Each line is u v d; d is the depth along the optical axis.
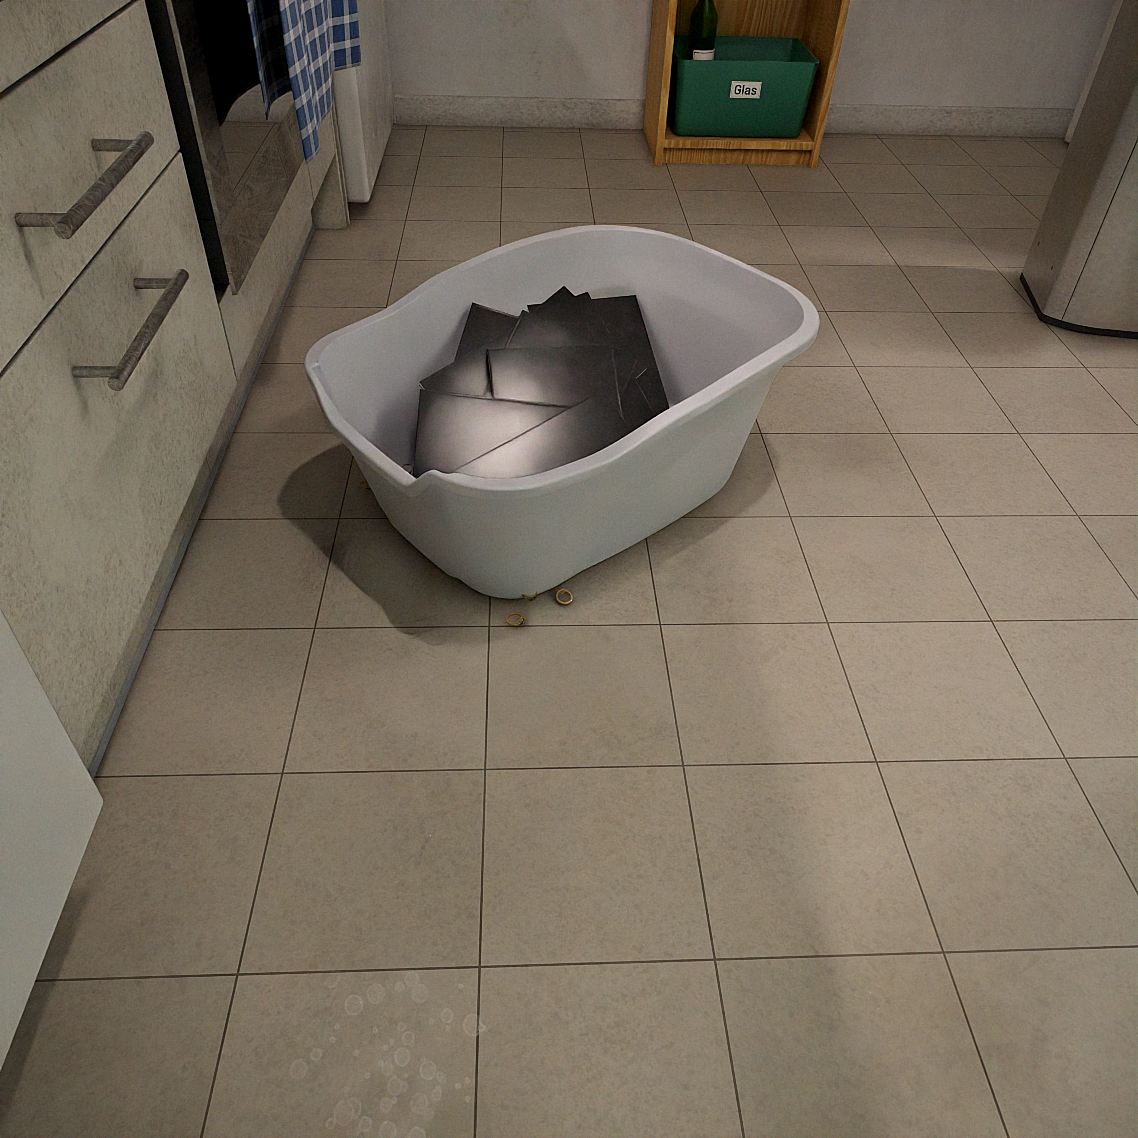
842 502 1.272
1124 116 1.458
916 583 1.153
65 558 0.722
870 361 1.567
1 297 0.635
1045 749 0.967
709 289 1.316
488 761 0.933
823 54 2.159
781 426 1.409
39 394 0.685
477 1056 0.725
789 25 2.304
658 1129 0.691
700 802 0.905
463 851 0.857
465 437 1.163
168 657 1.023
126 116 0.840
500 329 1.256
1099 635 1.095
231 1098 0.698
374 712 0.975
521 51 2.329
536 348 1.227
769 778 0.929
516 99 2.393
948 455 1.365
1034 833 0.891
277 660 1.025
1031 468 1.347
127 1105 0.692
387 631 1.063
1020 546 1.214
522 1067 0.720
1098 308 1.629
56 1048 0.720
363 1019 0.743
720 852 0.865
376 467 1.009
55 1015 0.738
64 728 0.695
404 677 1.012
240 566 1.136
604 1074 0.718
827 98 2.166
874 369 1.547
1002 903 0.836
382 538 1.184
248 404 1.406
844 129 2.480
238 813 0.880
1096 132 1.549
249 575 1.125
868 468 1.334
